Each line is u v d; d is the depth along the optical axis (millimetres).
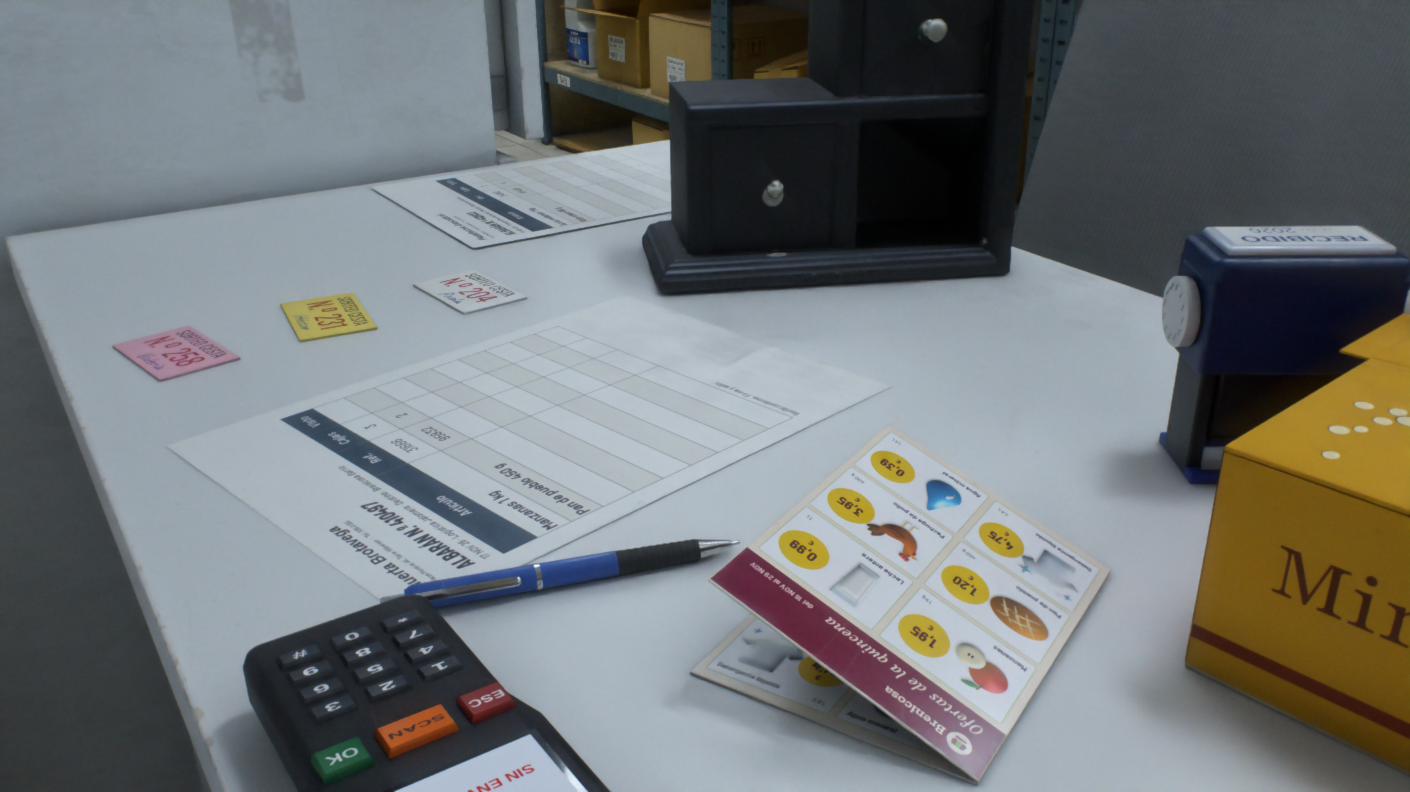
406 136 1061
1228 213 899
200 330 733
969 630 426
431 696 372
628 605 465
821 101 764
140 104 941
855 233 803
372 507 535
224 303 776
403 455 580
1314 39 838
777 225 795
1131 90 953
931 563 448
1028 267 828
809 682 419
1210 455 574
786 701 410
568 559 476
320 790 336
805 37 3640
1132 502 534
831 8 768
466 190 1019
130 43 923
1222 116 897
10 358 953
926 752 387
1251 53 876
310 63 998
